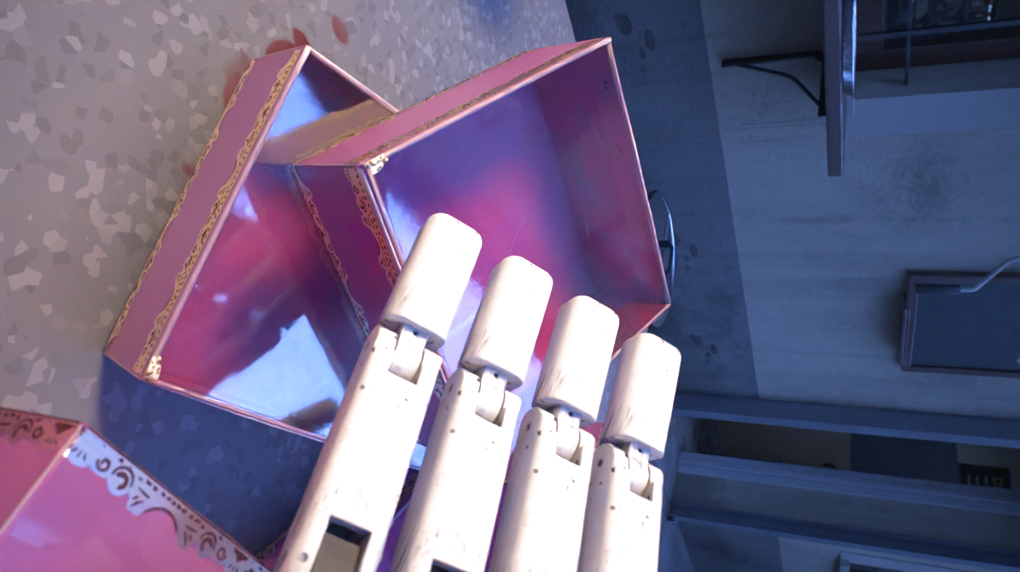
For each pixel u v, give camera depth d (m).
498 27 0.436
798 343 2.648
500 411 0.153
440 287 0.155
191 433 0.242
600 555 0.148
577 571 0.152
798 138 2.003
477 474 0.140
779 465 3.875
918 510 3.517
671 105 2.052
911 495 3.545
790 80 1.880
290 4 0.279
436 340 0.153
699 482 3.992
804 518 3.674
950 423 2.645
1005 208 1.955
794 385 2.843
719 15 1.809
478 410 0.151
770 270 2.417
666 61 1.951
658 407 0.172
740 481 3.919
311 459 0.296
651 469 0.167
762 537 3.937
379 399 0.137
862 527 3.551
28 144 0.192
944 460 5.697
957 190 1.963
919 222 2.082
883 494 3.593
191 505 0.242
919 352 2.456
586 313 0.172
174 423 0.236
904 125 1.863
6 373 0.188
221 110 0.250
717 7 1.795
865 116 1.880
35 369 0.195
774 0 1.736
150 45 0.224
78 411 0.206
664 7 1.837
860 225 2.158
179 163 0.235
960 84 1.766
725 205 2.264
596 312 0.173
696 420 4.537
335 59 0.304
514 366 0.157
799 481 3.780
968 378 2.501
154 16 0.225
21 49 0.189
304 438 0.292
